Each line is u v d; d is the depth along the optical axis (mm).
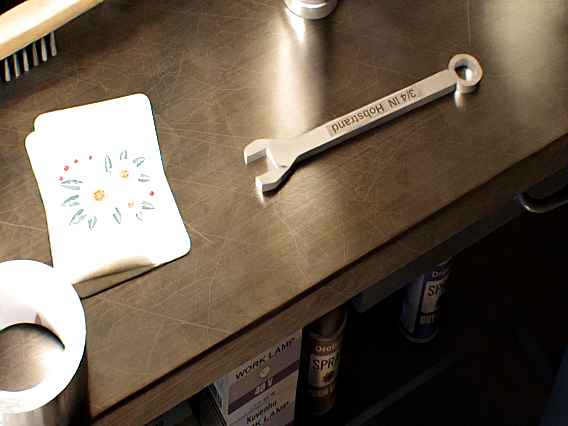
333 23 1127
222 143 1046
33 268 905
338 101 1079
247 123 1059
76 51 1090
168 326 949
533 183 1089
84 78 1074
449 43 1123
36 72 1074
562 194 1174
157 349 937
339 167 1040
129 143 1038
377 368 1722
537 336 1796
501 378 1971
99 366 926
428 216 1020
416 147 1057
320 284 979
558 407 1780
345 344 1739
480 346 2000
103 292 961
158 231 992
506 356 1993
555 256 2103
